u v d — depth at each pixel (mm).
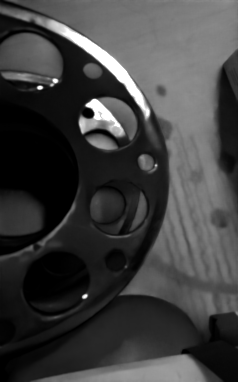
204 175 183
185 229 178
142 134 112
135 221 170
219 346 97
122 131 167
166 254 174
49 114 106
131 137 172
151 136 113
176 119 180
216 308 182
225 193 187
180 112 181
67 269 159
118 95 110
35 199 156
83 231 107
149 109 113
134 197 167
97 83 109
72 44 106
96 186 109
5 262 100
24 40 159
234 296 185
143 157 173
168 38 181
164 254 174
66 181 161
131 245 109
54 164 160
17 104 104
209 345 99
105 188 166
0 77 102
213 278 182
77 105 108
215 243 183
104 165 110
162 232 174
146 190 112
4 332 150
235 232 188
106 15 171
